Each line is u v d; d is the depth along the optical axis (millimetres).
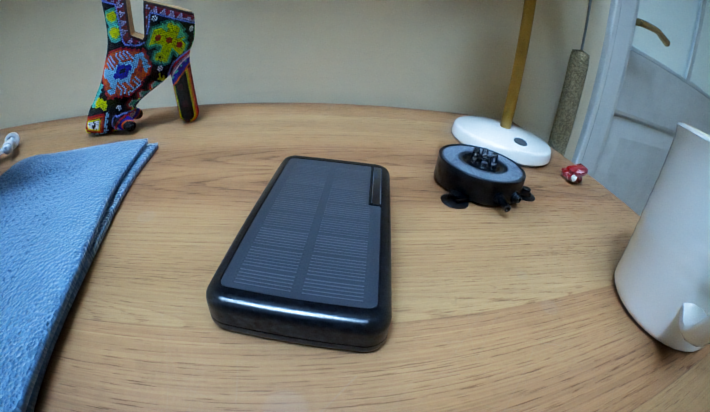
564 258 169
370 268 127
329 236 141
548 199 232
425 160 264
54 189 161
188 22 241
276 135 281
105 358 90
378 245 139
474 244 174
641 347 112
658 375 97
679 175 102
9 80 273
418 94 411
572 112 407
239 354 105
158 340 103
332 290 115
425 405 96
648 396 89
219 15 317
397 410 94
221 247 152
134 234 151
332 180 184
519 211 210
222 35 331
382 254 135
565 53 399
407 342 118
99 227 143
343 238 141
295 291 113
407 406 95
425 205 204
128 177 189
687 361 100
